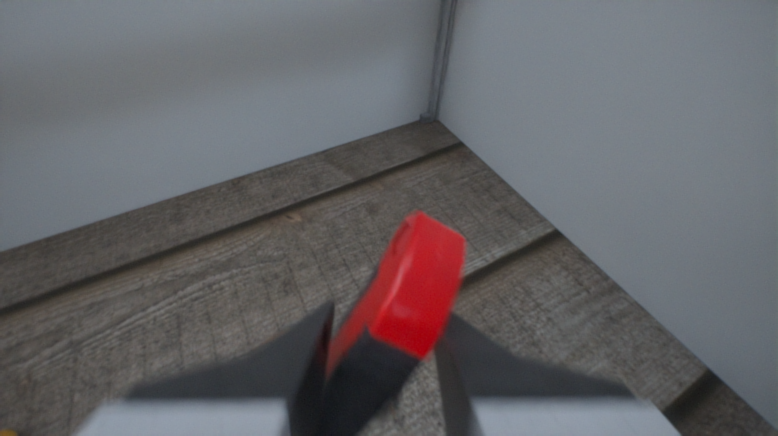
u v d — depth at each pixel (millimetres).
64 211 478
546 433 60
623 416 63
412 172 597
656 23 309
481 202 550
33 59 353
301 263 467
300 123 569
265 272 457
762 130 271
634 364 383
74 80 381
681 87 310
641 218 388
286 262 468
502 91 513
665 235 371
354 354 99
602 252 454
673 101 319
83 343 391
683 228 352
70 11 341
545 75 435
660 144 343
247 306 424
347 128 627
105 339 394
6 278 446
